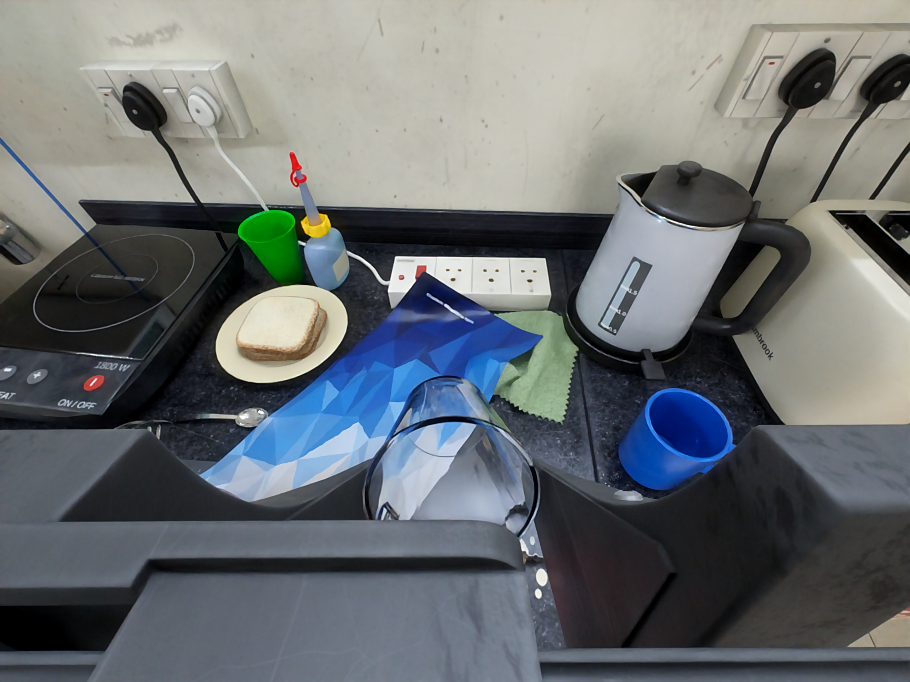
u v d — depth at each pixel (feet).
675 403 1.347
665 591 0.196
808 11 1.399
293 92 1.755
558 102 1.697
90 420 1.465
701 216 1.222
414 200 2.138
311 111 1.813
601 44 1.524
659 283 1.400
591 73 1.603
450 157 1.931
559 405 1.614
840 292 1.268
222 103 1.708
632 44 1.516
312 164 2.021
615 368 1.717
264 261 1.947
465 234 2.242
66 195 2.305
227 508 0.183
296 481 1.435
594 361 1.761
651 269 1.381
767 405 1.553
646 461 1.288
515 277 1.945
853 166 1.806
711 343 1.811
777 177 1.875
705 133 1.747
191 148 2.007
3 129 2.010
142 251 2.015
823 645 0.168
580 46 1.534
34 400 1.459
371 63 1.640
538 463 0.436
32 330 1.680
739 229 1.277
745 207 1.251
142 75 1.645
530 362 1.643
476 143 1.866
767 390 1.551
